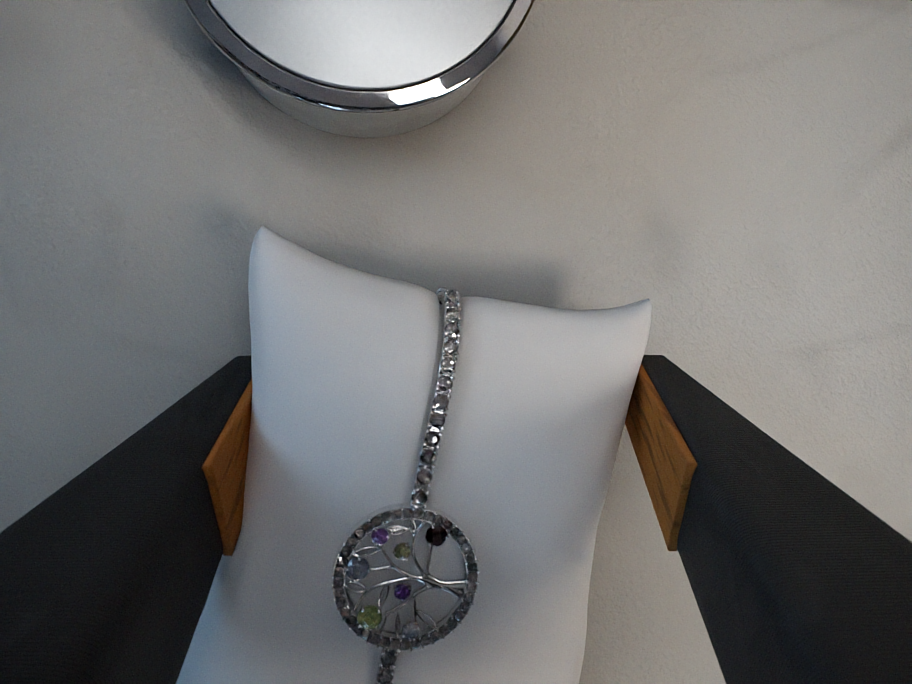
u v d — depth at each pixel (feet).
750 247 0.383
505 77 0.357
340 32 0.273
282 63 0.272
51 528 0.207
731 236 0.381
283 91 0.275
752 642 0.199
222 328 0.341
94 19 0.325
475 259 0.359
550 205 0.364
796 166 0.385
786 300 0.388
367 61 0.276
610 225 0.370
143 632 0.194
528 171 0.361
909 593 0.186
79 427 0.332
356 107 0.279
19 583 0.186
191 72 0.333
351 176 0.347
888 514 0.404
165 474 0.233
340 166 0.346
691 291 0.378
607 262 0.370
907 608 0.182
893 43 0.391
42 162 0.324
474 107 0.355
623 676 0.383
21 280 0.325
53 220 0.326
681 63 0.372
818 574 0.193
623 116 0.368
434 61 0.281
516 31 0.288
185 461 0.241
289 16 0.270
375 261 0.351
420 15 0.277
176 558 0.217
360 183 0.348
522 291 0.364
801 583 0.190
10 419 0.327
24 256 0.325
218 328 0.340
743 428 0.264
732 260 0.381
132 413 0.336
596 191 0.367
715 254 0.380
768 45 0.379
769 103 0.381
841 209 0.391
